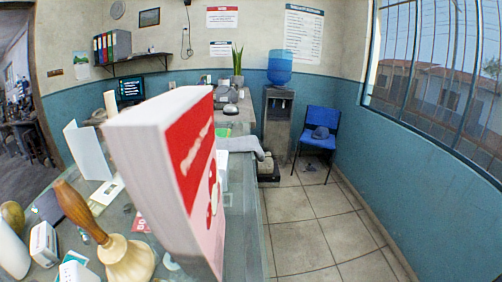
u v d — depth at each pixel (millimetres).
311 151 2237
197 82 1689
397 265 699
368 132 1323
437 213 548
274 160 1781
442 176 566
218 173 181
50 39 525
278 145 1758
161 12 1279
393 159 1005
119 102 1643
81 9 758
